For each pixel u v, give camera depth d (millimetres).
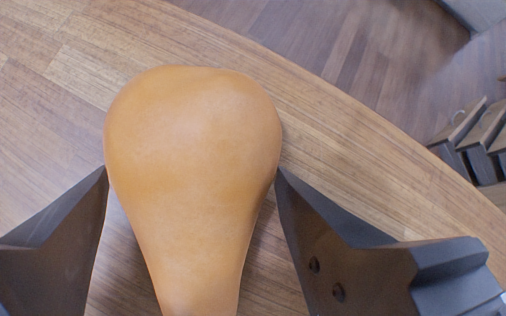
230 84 99
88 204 97
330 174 167
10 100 143
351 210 166
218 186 96
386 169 174
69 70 152
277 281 153
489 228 184
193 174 92
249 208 108
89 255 98
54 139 145
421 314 50
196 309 111
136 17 164
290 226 115
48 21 154
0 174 136
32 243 66
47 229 73
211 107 92
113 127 96
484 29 1345
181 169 92
